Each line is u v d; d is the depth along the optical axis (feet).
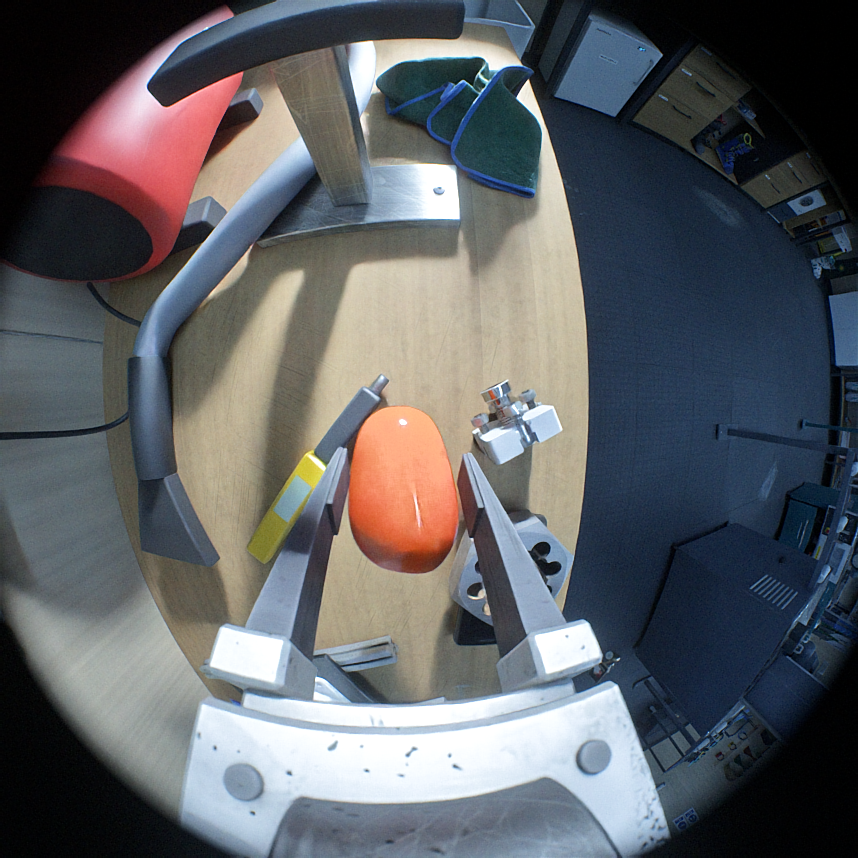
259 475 0.617
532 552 0.622
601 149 3.122
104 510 0.527
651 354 3.646
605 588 4.134
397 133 0.518
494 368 0.617
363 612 0.678
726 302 3.612
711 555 3.328
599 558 4.025
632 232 3.376
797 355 3.944
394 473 0.327
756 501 4.317
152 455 0.487
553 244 0.586
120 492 0.593
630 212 3.323
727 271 3.529
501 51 0.453
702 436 3.899
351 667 0.618
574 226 3.339
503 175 0.527
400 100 0.453
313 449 0.617
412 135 0.522
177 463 0.598
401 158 0.533
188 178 0.321
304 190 0.497
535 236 0.581
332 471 0.314
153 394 0.483
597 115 2.975
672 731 6.499
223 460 0.606
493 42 0.440
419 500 0.322
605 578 4.100
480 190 0.558
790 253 3.529
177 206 0.330
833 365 4.159
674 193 3.270
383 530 0.317
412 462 0.334
